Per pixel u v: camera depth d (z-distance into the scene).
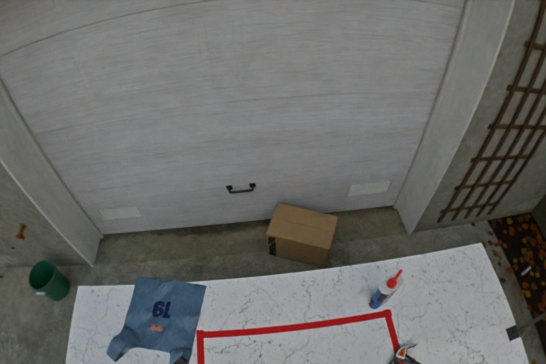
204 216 2.212
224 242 2.219
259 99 1.514
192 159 1.770
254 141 1.720
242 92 1.471
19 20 0.955
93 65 1.231
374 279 1.205
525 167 1.738
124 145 1.627
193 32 1.196
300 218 2.003
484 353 0.953
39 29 1.024
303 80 1.449
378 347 1.026
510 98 1.249
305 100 1.544
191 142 1.673
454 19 1.199
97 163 1.695
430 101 1.597
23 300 1.885
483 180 1.797
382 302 1.070
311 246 1.884
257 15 1.172
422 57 1.371
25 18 0.959
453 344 0.998
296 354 1.030
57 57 1.153
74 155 1.621
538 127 1.416
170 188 1.942
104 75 1.283
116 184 1.853
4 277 2.000
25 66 1.139
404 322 1.078
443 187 1.805
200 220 2.248
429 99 1.586
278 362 1.014
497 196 1.976
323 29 1.244
